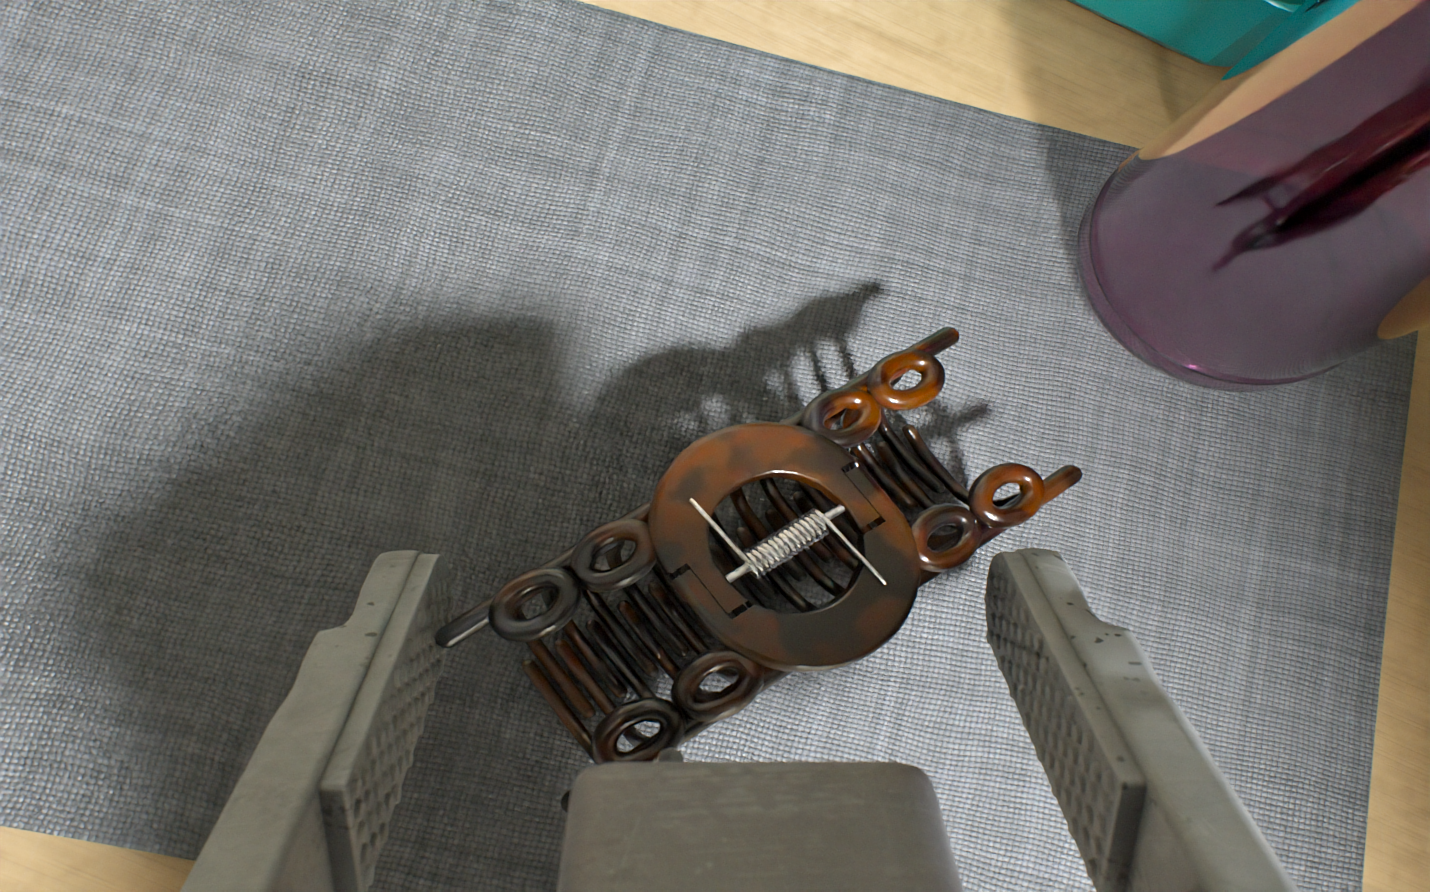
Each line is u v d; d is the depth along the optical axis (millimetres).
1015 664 208
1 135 248
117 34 256
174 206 249
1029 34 290
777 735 238
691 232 263
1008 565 212
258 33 261
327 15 264
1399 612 264
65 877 217
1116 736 168
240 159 253
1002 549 254
